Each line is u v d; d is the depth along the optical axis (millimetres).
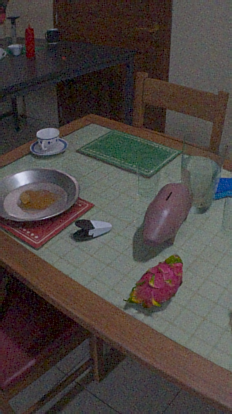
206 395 543
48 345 929
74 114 2824
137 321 675
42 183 1054
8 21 2741
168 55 2030
